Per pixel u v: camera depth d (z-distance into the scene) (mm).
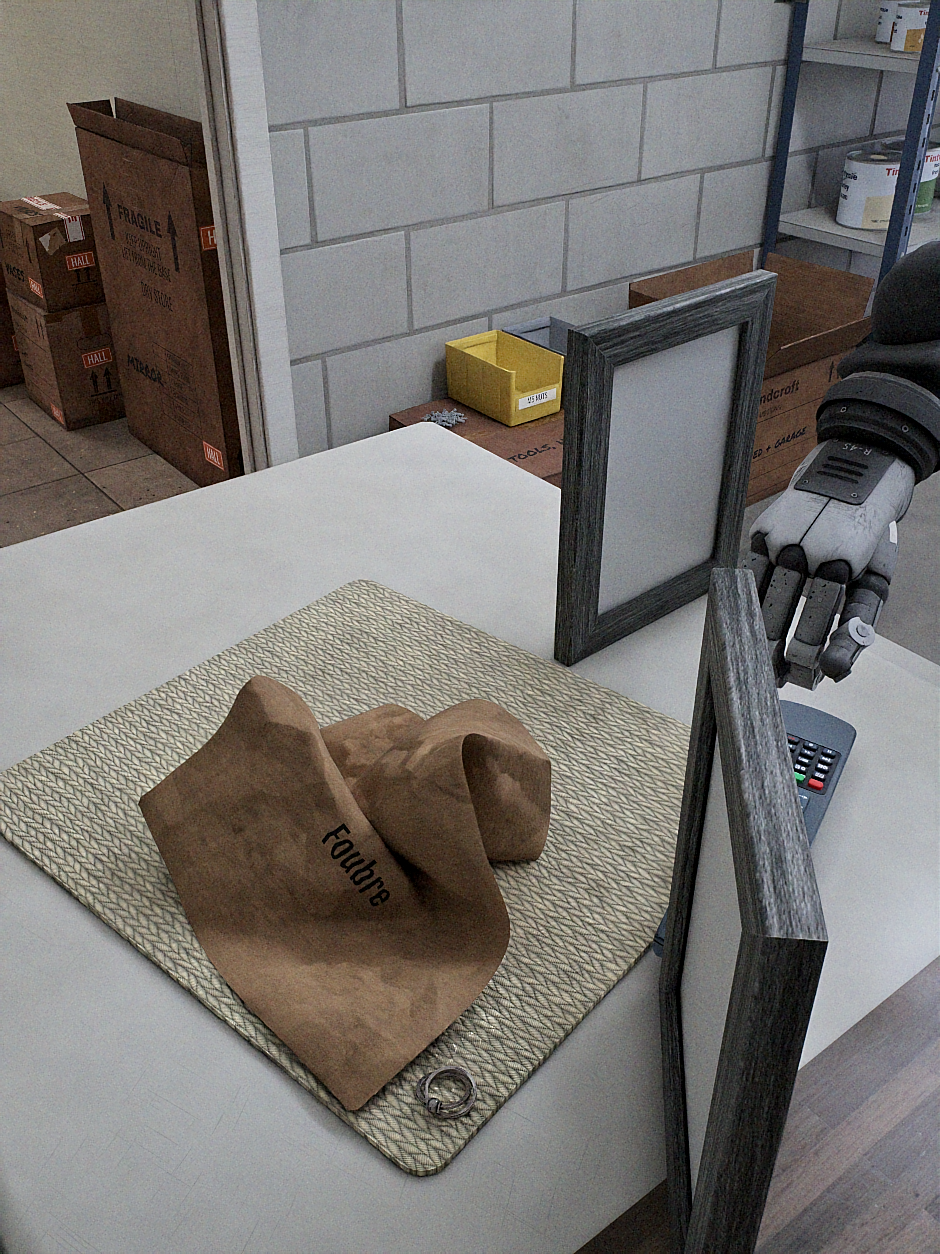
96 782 655
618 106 2621
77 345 3134
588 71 2527
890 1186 452
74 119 2762
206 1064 502
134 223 2696
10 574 859
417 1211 446
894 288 565
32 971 546
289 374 2378
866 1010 524
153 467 3033
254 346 2317
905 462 547
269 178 2166
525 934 558
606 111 2606
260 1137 473
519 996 527
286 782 558
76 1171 461
